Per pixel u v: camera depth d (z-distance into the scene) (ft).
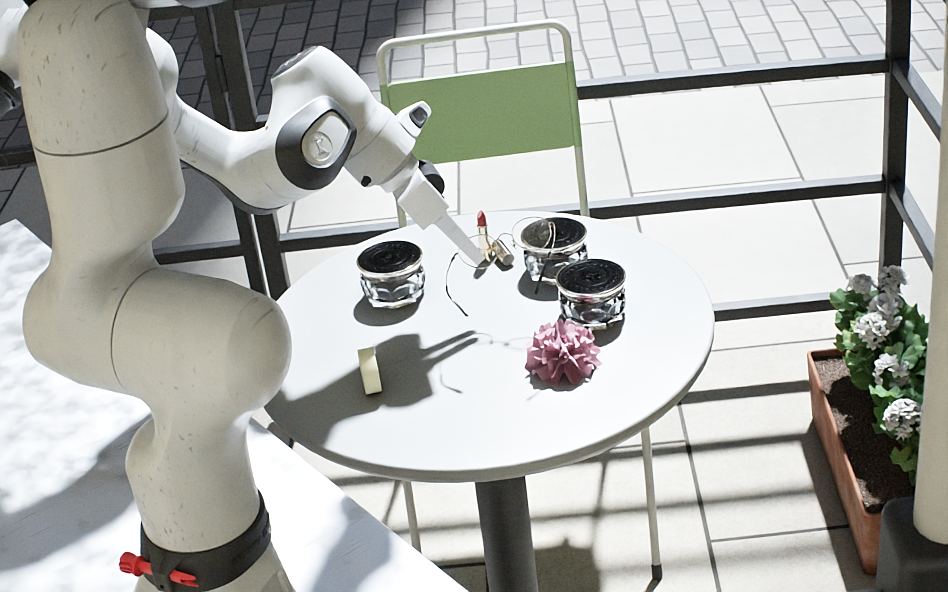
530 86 8.227
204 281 3.751
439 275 6.421
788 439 9.074
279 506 4.956
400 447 5.382
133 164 3.463
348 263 6.604
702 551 8.289
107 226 3.514
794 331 10.095
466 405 5.564
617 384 5.571
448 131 8.296
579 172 8.405
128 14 3.383
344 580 4.599
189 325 3.645
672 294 6.077
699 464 8.969
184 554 4.077
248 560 4.153
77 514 5.028
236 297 3.693
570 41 8.150
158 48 5.003
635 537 8.461
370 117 5.567
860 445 8.263
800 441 9.043
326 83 5.458
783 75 8.612
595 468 9.055
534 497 8.880
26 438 5.465
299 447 9.580
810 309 9.507
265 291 9.416
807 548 8.199
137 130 3.439
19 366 5.921
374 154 5.585
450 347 5.920
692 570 8.163
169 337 3.654
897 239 9.210
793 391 9.499
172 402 3.725
